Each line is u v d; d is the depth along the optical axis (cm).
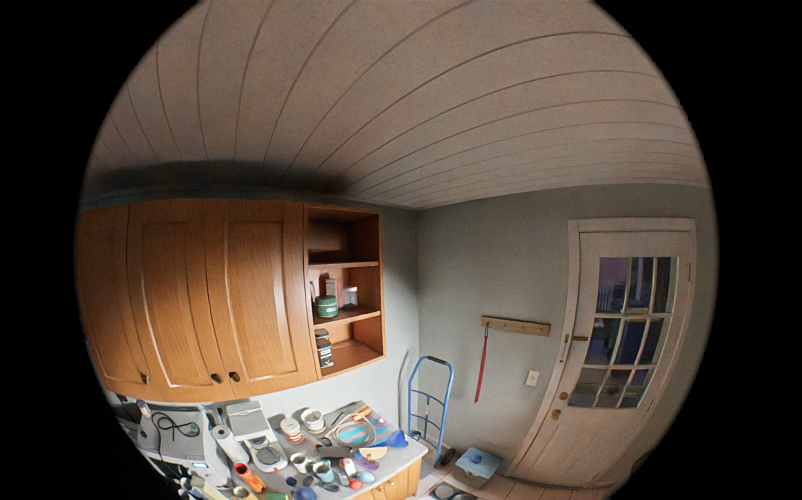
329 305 81.2
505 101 32.7
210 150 38.9
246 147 45.3
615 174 47.9
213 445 32.5
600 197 61.5
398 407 142.7
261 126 37.8
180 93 12.6
